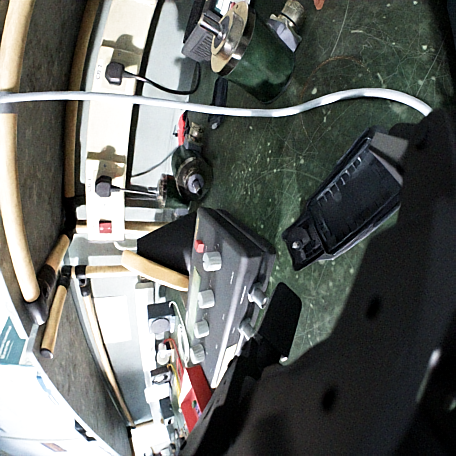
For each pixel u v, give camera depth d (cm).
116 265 40.7
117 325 50.2
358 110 7.8
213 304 14.6
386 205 6.6
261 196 15.9
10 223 7.9
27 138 10.7
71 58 16.9
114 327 49.7
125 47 19.9
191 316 19.8
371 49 6.0
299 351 11.7
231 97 20.4
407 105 5.0
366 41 6.2
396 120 5.8
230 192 20.5
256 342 8.0
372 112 7.0
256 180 16.5
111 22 16.2
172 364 52.8
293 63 11.4
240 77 11.6
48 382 15.1
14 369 22.9
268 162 15.1
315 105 10.2
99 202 27.4
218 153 23.2
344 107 8.6
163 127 38.3
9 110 5.1
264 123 15.4
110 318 47.6
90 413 29.3
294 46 10.8
